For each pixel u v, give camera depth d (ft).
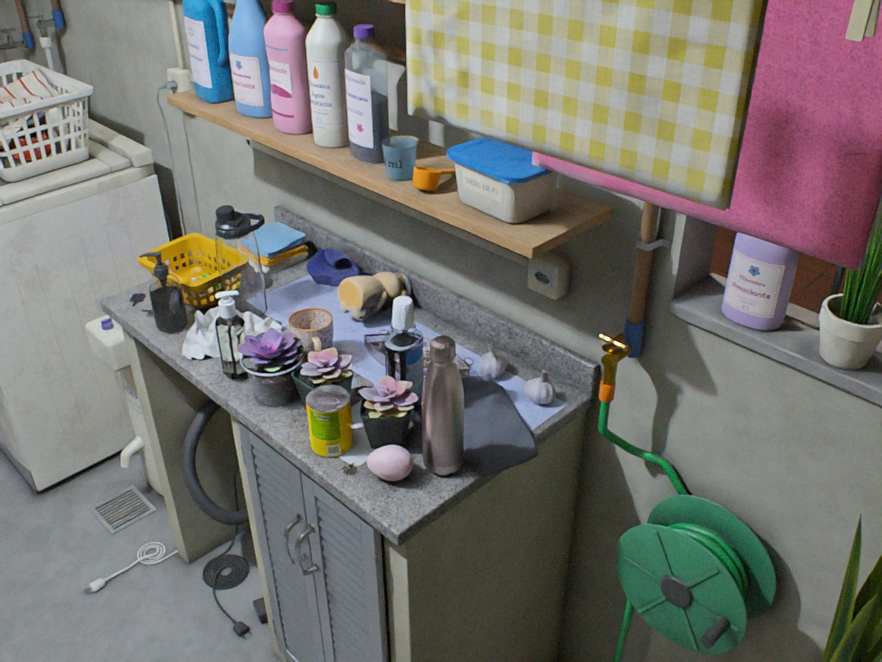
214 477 7.603
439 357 4.308
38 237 7.481
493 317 5.697
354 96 4.857
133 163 7.925
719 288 4.734
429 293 6.098
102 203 7.800
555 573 6.149
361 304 5.838
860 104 2.351
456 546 4.932
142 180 8.004
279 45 5.169
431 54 2.491
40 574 7.692
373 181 4.825
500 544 5.328
